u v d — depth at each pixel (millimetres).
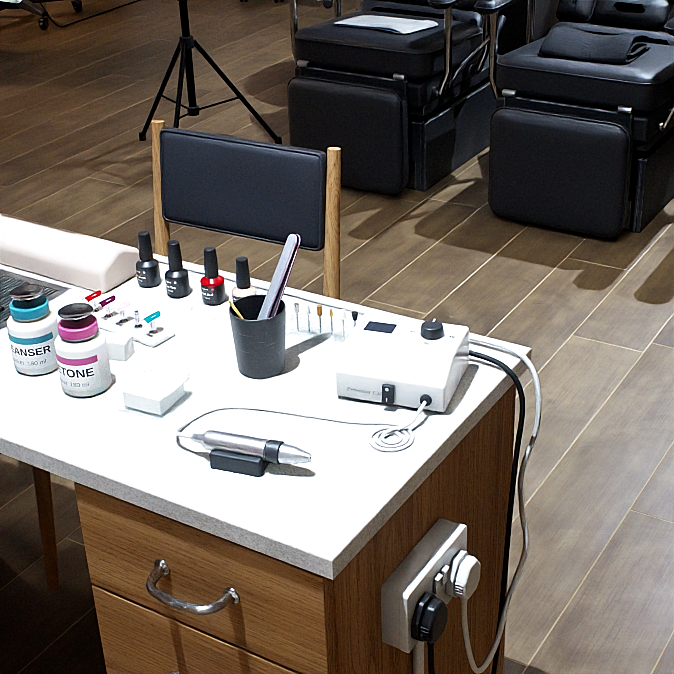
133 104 4942
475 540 1549
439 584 1367
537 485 2552
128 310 1664
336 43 3878
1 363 1546
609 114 3468
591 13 3890
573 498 2507
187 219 2299
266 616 1278
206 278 1656
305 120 3958
